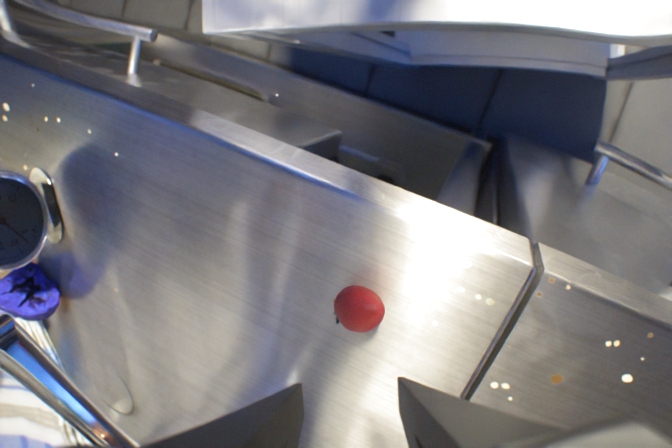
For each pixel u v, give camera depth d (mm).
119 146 233
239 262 228
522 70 901
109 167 242
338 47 461
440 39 807
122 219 251
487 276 181
